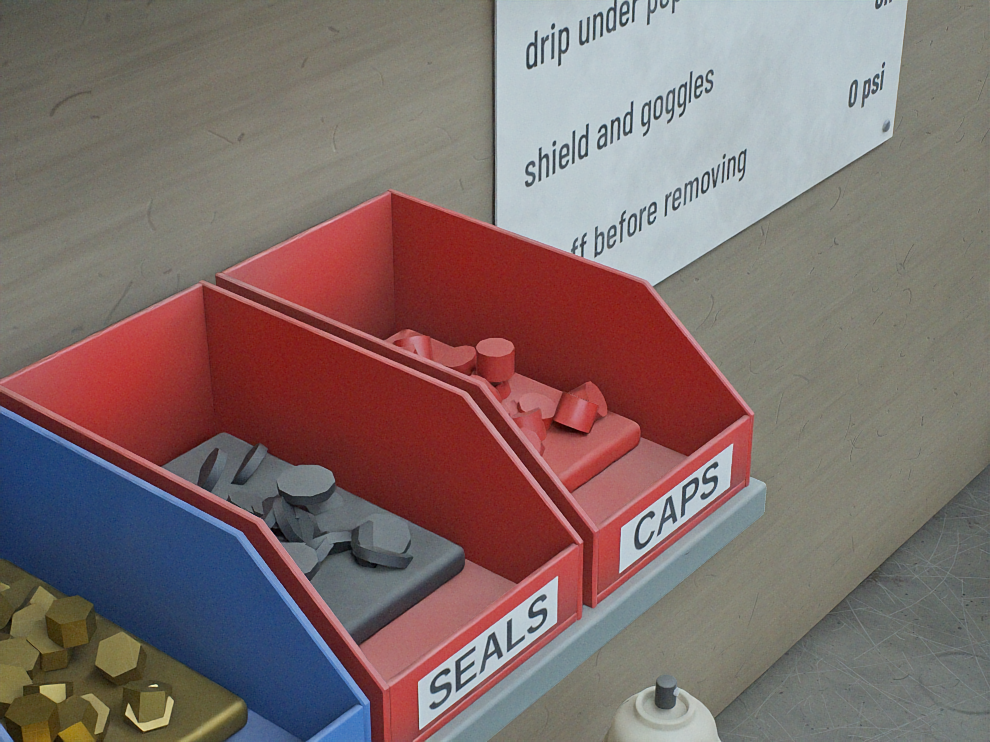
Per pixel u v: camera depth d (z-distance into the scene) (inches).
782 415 48.20
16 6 25.27
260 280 30.31
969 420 59.05
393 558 26.58
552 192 36.48
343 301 32.14
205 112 28.67
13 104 25.76
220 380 30.01
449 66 32.95
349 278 32.07
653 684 47.34
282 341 28.58
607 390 30.78
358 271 32.20
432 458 27.39
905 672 52.73
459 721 24.91
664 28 37.73
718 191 41.58
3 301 26.74
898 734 50.50
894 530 57.02
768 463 48.47
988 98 52.04
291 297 31.04
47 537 26.58
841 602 55.50
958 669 52.84
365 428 28.12
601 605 27.07
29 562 27.21
